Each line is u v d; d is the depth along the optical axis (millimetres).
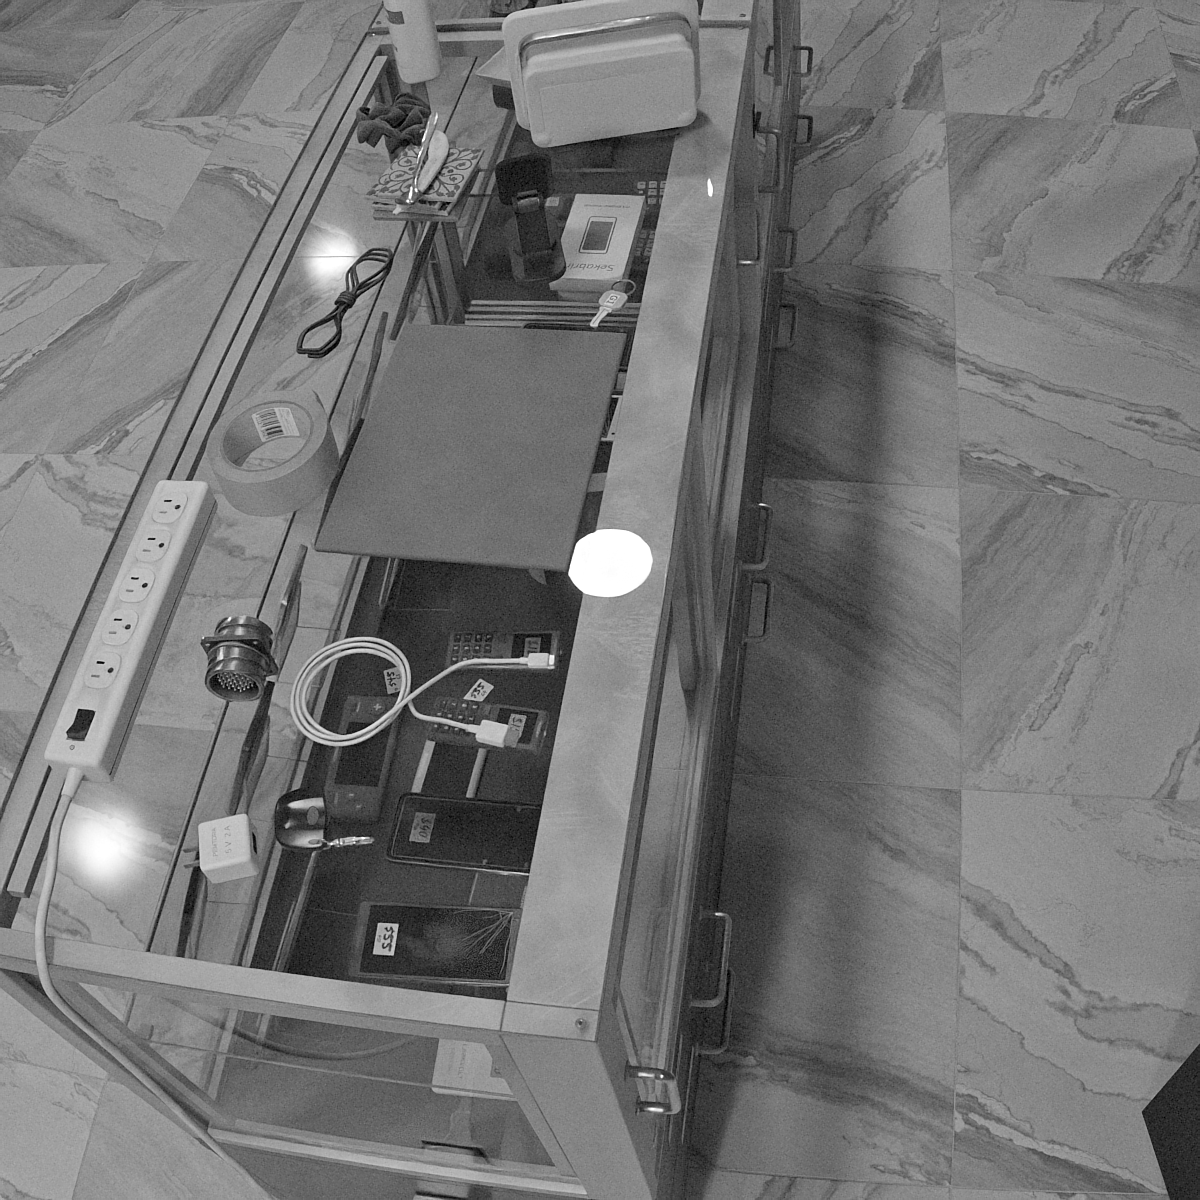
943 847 1959
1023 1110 1717
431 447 1178
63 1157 1747
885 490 2371
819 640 2192
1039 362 2539
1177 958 1823
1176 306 2616
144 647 1040
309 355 1266
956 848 1956
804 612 2227
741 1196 1680
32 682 2251
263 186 3074
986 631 2180
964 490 2360
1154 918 1863
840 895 1927
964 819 1983
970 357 2557
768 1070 1780
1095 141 2967
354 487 1157
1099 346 2557
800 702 2125
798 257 2764
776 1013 1828
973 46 3237
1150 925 1857
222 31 3580
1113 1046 1757
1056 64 3173
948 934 1878
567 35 1327
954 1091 1743
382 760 1573
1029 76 3143
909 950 1868
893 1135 1713
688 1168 1707
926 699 2112
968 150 2963
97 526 2458
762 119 2320
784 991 1847
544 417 1190
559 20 1342
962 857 1947
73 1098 1800
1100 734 2050
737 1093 1764
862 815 2000
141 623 1048
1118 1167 1657
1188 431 2411
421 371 1237
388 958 1162
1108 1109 1706
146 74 3477
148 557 1087
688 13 1361
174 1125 1773
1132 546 2262
